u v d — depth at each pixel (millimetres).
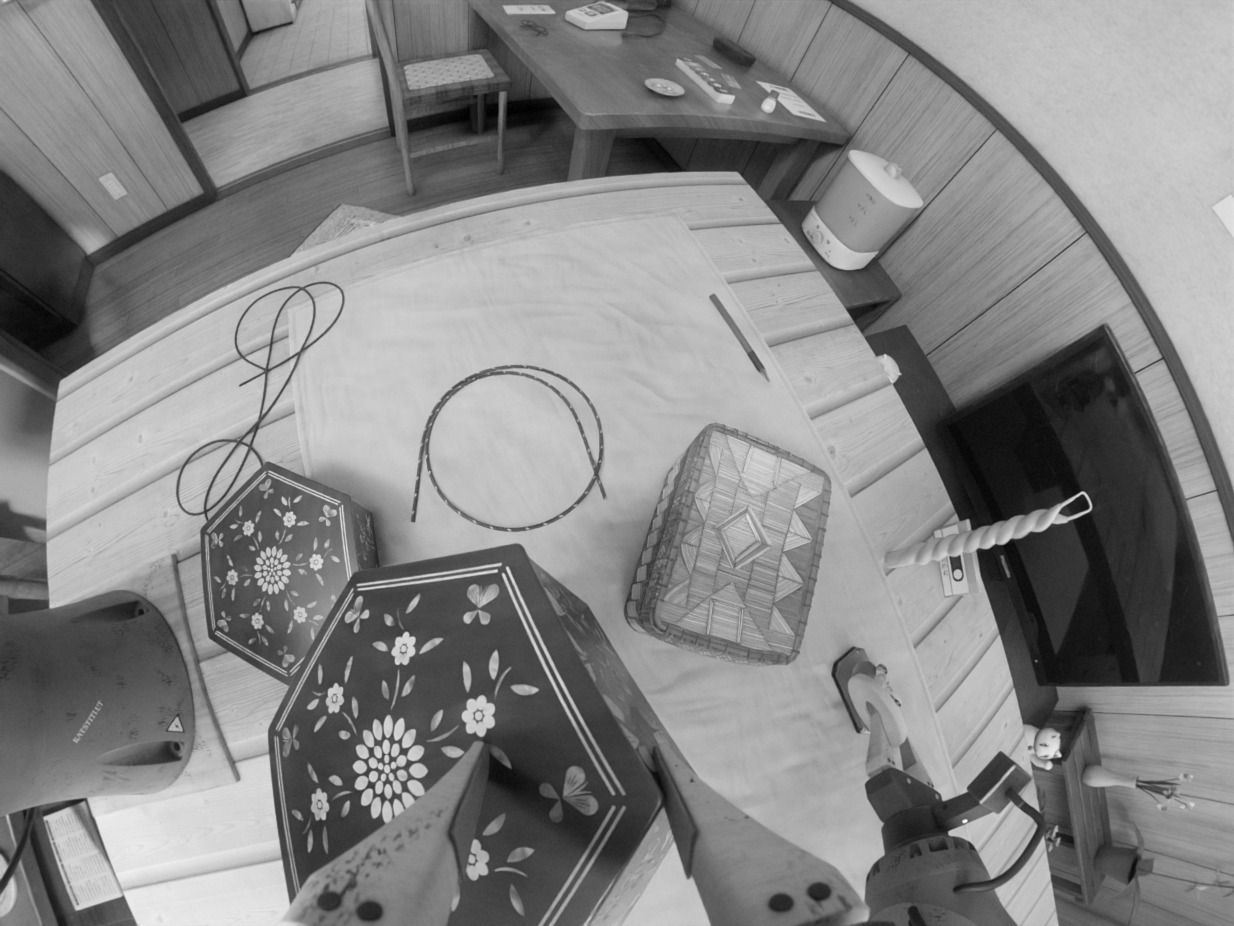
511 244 541
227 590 276
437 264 506
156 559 305
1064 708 801
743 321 582
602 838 89
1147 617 432
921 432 914
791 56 932
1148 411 386
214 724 268
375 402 432
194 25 915
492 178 1515
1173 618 380
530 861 89
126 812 191
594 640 169
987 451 730
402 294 481
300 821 110
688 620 325
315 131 1449
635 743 115
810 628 460
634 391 506
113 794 162
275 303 437
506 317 501
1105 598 520
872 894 191
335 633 169
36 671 121
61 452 283
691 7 1102
